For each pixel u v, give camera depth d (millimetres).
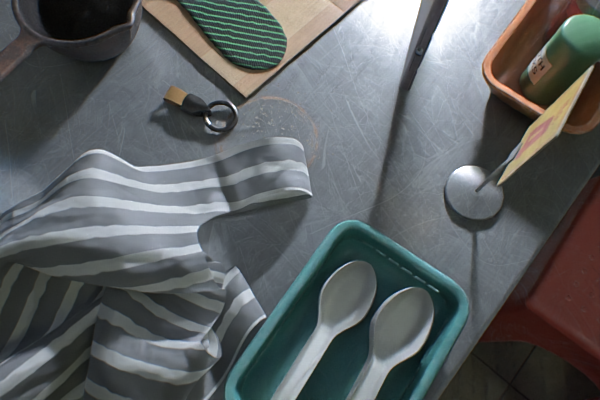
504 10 524
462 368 1084
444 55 503
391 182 453
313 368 358
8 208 435
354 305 407
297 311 406
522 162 324
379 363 367
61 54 450
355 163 459
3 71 404
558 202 451
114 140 460
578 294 687
